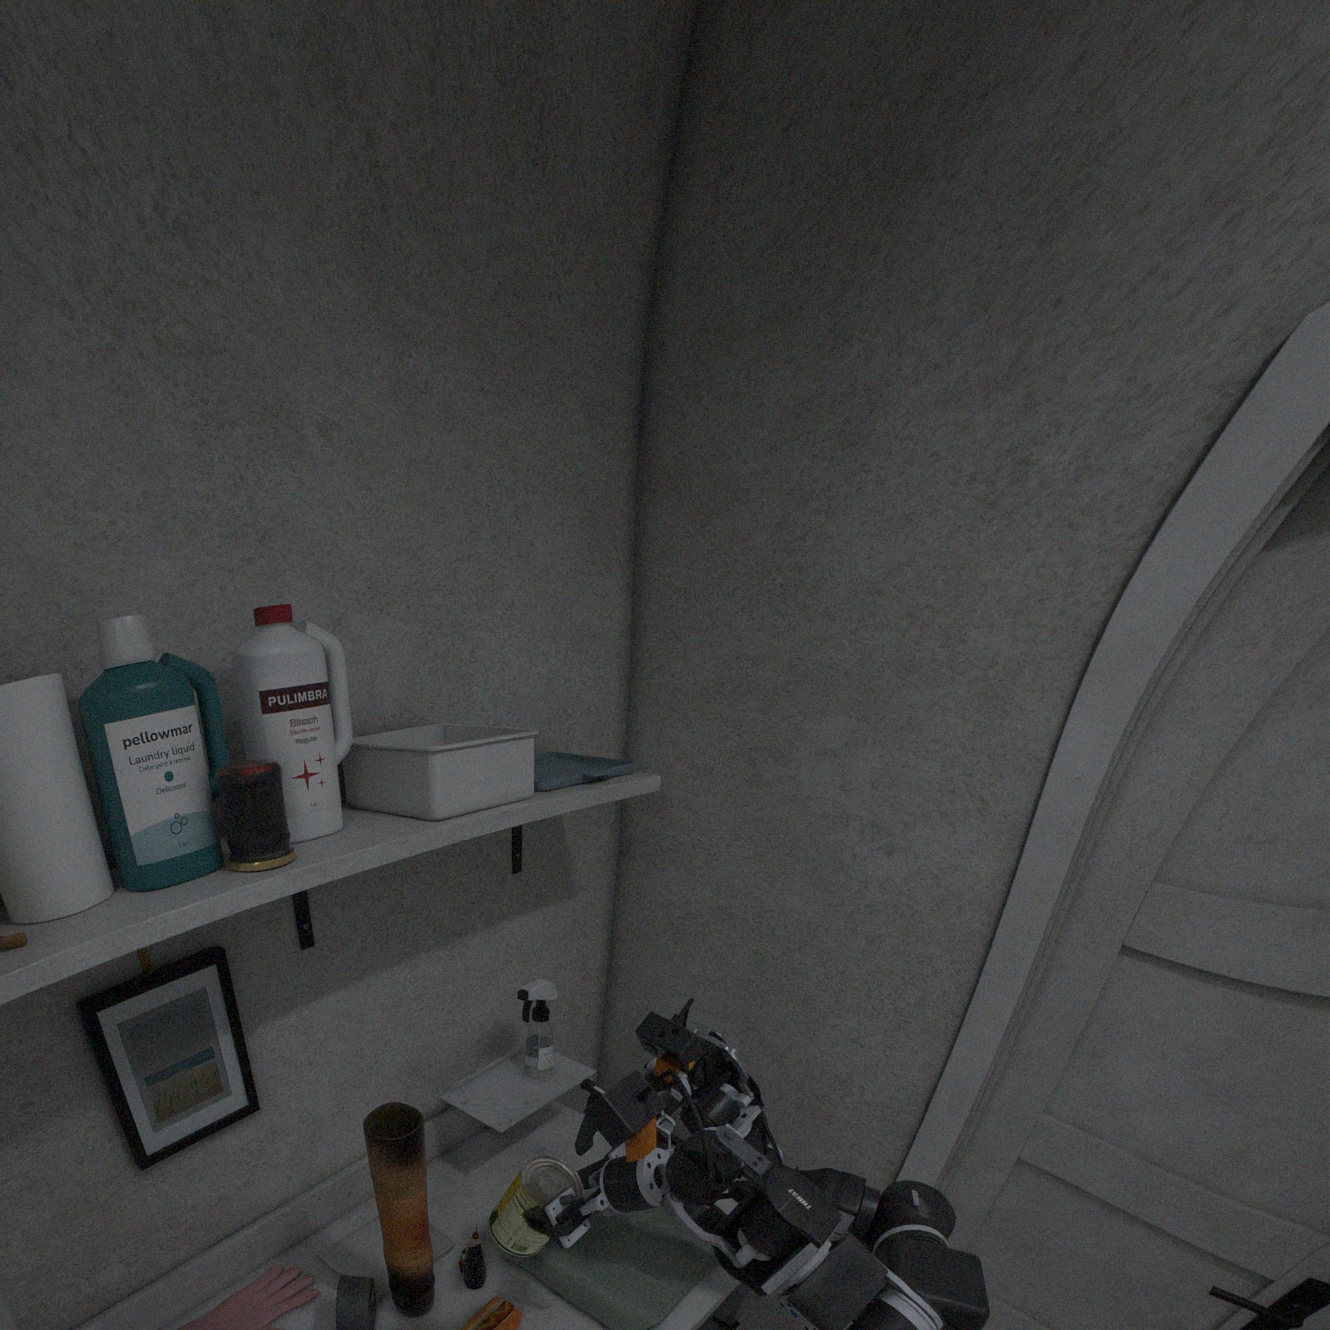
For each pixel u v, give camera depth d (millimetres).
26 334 472
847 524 804
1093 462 628
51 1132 904
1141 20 560
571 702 1146
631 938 1526
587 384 822
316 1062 1166
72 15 440
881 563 803
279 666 666
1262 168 544
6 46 427
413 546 814
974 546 719
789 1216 546
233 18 485
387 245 598
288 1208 1258
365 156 560
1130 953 861
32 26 432
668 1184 665
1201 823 730
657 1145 795
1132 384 599
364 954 1125
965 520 713
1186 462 595
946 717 855
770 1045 1392
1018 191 607
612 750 1275
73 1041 868
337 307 597
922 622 808
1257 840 702
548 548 945
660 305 812
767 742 1086
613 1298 1122
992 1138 1166
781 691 1019
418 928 1175
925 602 791
